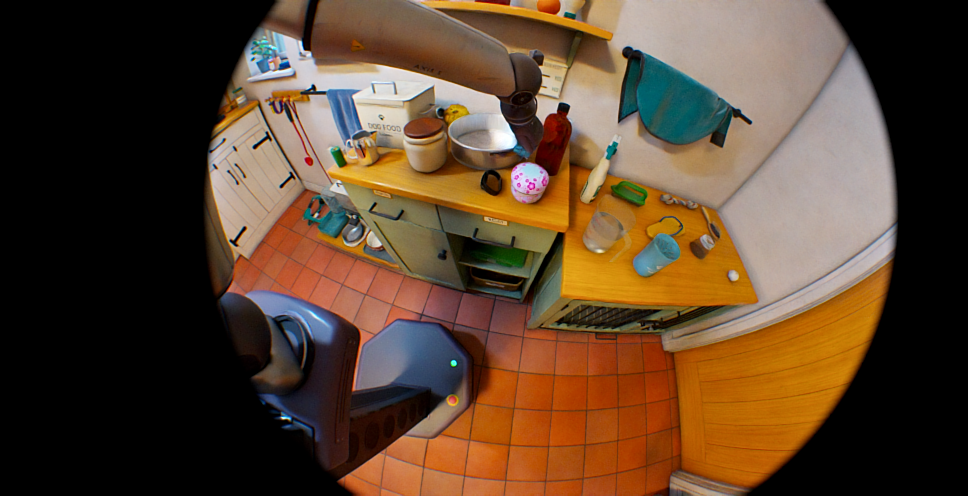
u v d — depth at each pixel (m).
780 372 0.434
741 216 0.851
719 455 0.442
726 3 0.336
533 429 0.702
